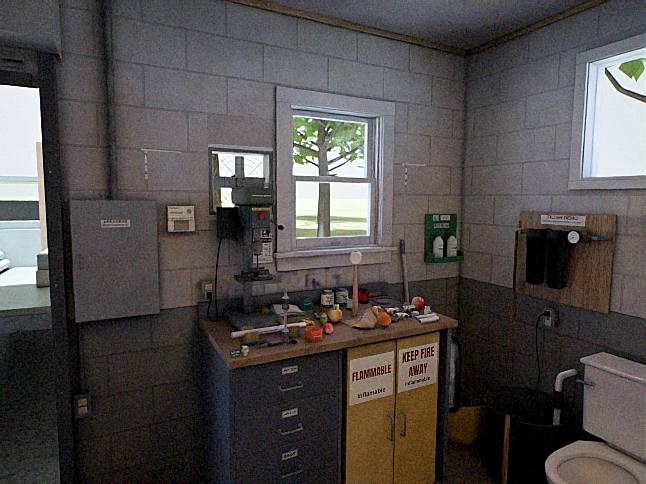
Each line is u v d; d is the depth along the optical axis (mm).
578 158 2242
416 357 2122
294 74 2334
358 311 2347
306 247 2501
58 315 1821
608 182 2107
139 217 1935
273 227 2354
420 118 2780
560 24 2321
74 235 1818
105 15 1849
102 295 1890
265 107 2271
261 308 2214
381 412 2045
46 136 1746
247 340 1796
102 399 2013
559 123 2348
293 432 1833
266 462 1783
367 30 2512
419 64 2738
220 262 2227
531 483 2177
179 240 2119
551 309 2382
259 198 1957
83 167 1894
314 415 1876
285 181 2346
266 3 2209
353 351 1935
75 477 1954
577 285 2271
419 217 2848
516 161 2604
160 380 2133
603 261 2146
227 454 1742
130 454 2095
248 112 2230
